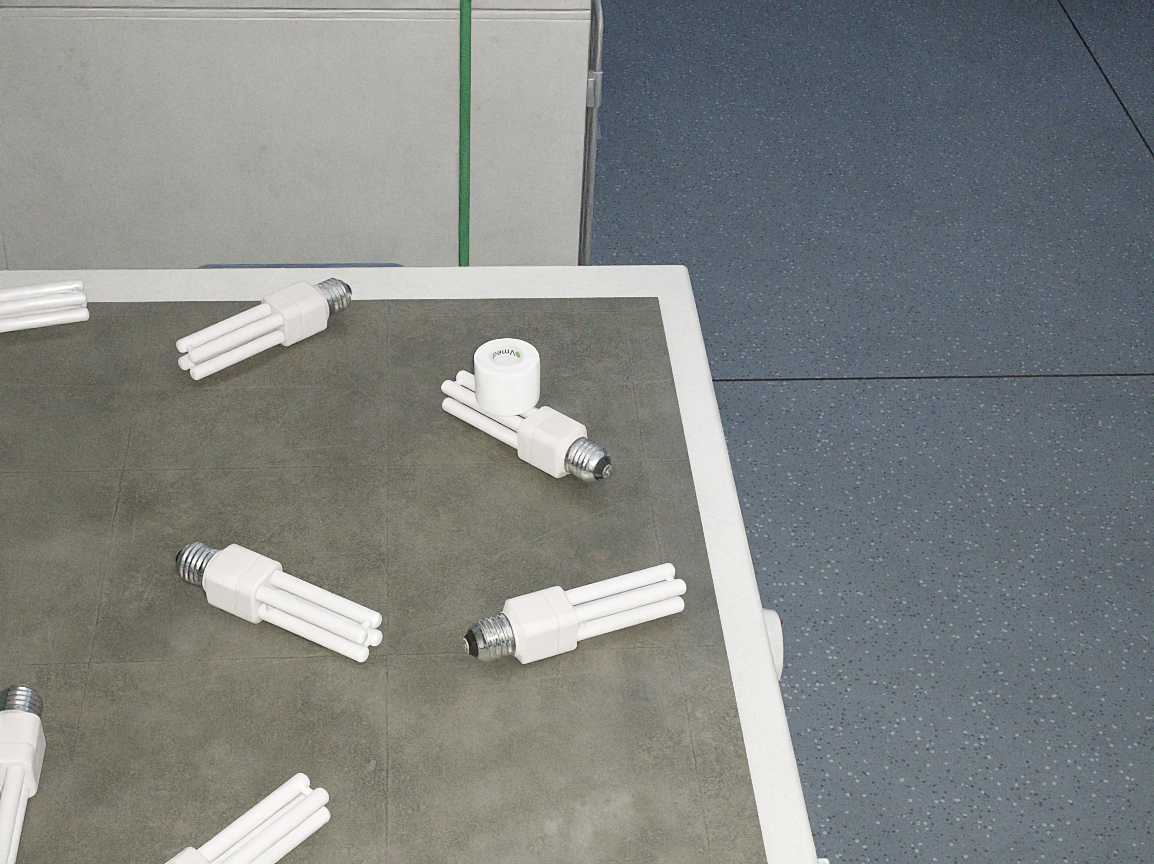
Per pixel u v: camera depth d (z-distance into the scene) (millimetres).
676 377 1341
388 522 1203
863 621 2532
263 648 1111
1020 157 3517
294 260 2192
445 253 2203
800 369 2968
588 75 2077
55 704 1070
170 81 2031
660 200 3340
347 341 1352
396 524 1202
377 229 2174
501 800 1030
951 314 3106
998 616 2552
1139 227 3345
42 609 1128
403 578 1163
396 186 2139
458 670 1105
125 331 1349
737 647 1134
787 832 1026
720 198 3355
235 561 1121
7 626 1116
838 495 2733
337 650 1101
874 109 3635
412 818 1018
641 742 1068
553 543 1195
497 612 1144
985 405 2918
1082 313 3126
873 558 2631
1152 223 3357
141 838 999
